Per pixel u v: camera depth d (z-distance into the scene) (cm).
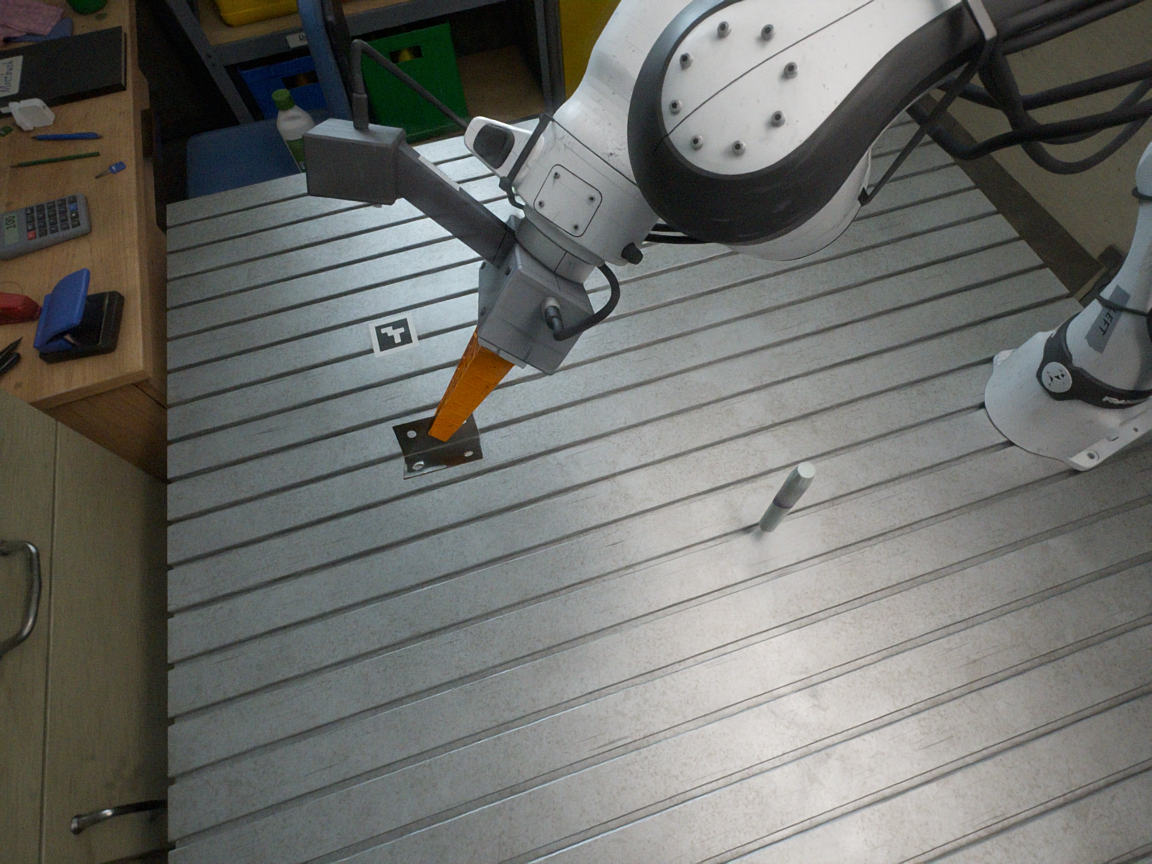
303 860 60.7
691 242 43.8
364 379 86.4
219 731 66.2
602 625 70.3
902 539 74.0
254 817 63.5
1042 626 69.0
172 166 222.1
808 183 23.4
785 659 68.1
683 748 64.4
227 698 67.8
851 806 62.6
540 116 109.6
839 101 22.2
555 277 37.6
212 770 65.6
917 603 70.5
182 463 81.1
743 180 23.4
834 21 21.7
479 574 73.3
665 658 68.5
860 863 59.5
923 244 95.2
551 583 72.6
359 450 81.3
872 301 90.4
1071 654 67.7
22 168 113.2
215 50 162.0
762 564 73.0
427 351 88.3
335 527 76.5
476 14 220.8
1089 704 65.3
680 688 67.0
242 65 176.5
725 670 67.7
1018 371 77.8
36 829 65.2
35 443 83.5
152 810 81.0
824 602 70.8
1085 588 70.8
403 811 62.4
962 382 83.8
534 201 35.7
